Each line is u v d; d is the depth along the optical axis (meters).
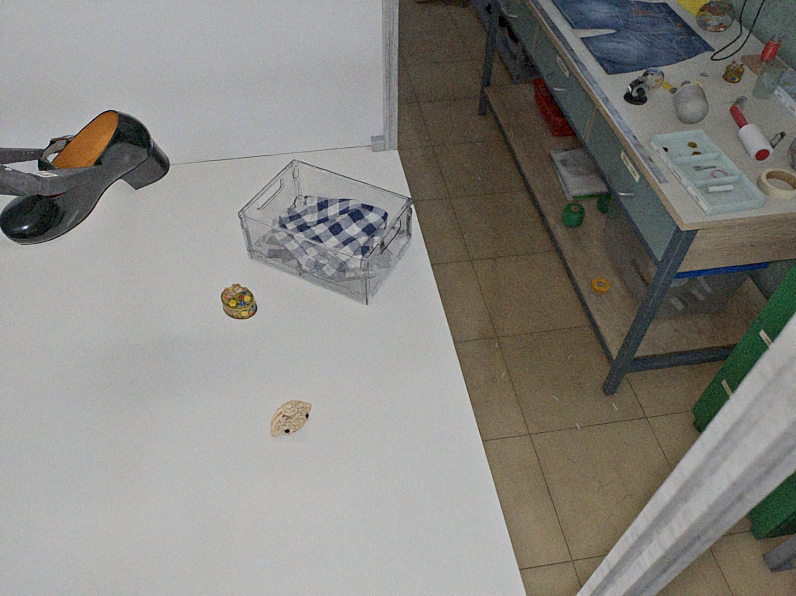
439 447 0.943
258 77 1.288
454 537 0.852
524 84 3.082
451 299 2.356
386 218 1.199
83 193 0.782
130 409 0.986
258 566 0.826
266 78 1.293
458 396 1.003
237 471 0.916
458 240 2.572
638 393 2.079
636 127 1.717
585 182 2.510
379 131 1.437
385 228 1.212
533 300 2.353
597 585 0.480
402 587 0.809
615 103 1.798
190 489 0.897
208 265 1.198
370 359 1.051
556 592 1.662
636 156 1.635
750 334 1.638
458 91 3.348
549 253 2.522
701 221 1.458
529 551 1.734
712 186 1.517
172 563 0.829
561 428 1.991
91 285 1.163
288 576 0.818
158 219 1.286
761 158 1.596
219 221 1.283
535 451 1.937
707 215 1.471
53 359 1.050
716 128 1.714
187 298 1.142
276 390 1.010
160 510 0.877
